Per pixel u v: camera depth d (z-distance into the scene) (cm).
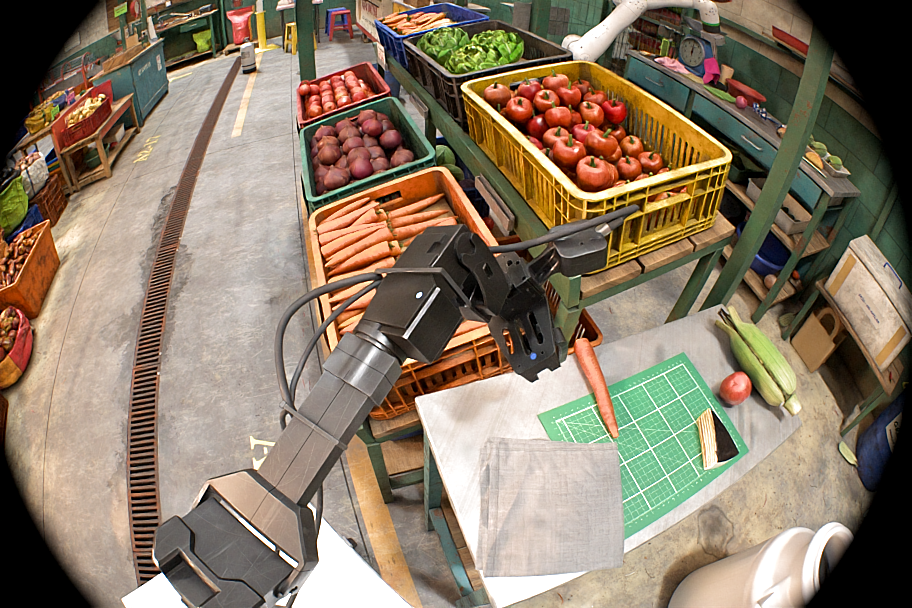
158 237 199.2
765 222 63.1
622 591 98.9
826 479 114.3
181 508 108.1
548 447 54.3
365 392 29.7
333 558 57.1
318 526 39.5
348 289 82.1
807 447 126.8
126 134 293.7
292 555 24.0
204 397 138.0
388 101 139.5
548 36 368.5
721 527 109.6
